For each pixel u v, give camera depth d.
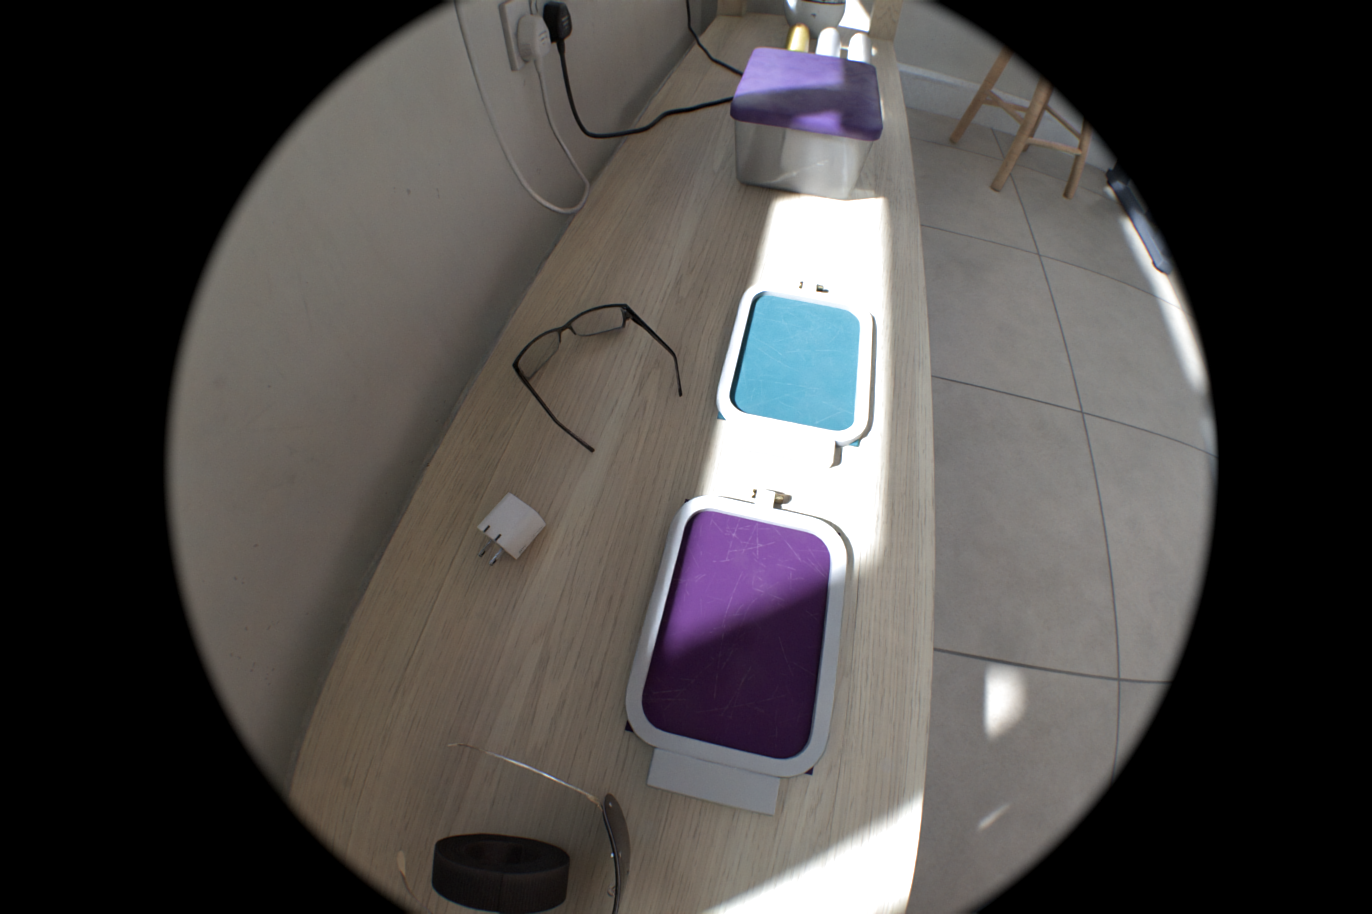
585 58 0.661
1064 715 0.509
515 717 0.324
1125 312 0.862
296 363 0.340
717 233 0.584
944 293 0.857
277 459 0.340
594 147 0.785
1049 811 0.455
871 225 0.601
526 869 0.228
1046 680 0.531
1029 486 0.662
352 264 0.371
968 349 0.789
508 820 0.291
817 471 0.422
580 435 0.438
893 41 1.019
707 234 0.583
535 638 0.351
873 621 0.359
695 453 0.430
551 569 0.377
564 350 0.487
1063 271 0.912
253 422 0.311
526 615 0.359
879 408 0.456
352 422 0.415
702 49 0.884
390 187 0.387
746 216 0.603
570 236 0.580
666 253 0.564
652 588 0.370
